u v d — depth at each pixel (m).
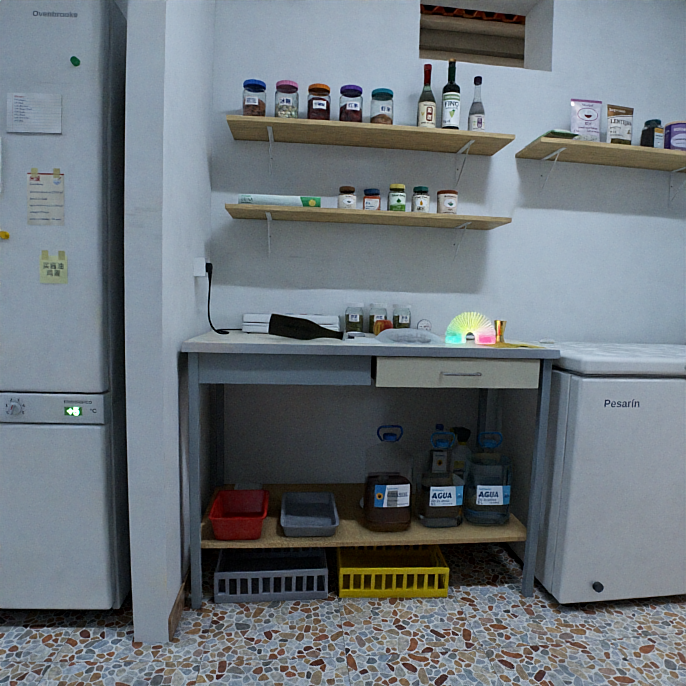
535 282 2.148
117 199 1.421
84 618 1.470
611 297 2.190
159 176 1.263
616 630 1.482
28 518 1.363
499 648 1.403
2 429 1.332
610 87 2.095
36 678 1.215
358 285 2.072
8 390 1.327
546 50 2.105
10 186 1.272
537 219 2.121
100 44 1.260
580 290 2.172
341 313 2.077
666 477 1.552
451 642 1.428
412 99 2.018
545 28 2.111
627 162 2.063
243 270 2.020
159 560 1.363
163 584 1.371
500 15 4.559
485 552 1.971
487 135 1.832
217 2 1.904
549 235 2.133
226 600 1.586
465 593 1.682
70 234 1.300
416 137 1.874
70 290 1.314
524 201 2.107
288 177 2.001
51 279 1.305
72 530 1.378
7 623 1.419
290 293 2.048
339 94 1.987
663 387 1.519
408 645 1.412
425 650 1.392
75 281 1.313
